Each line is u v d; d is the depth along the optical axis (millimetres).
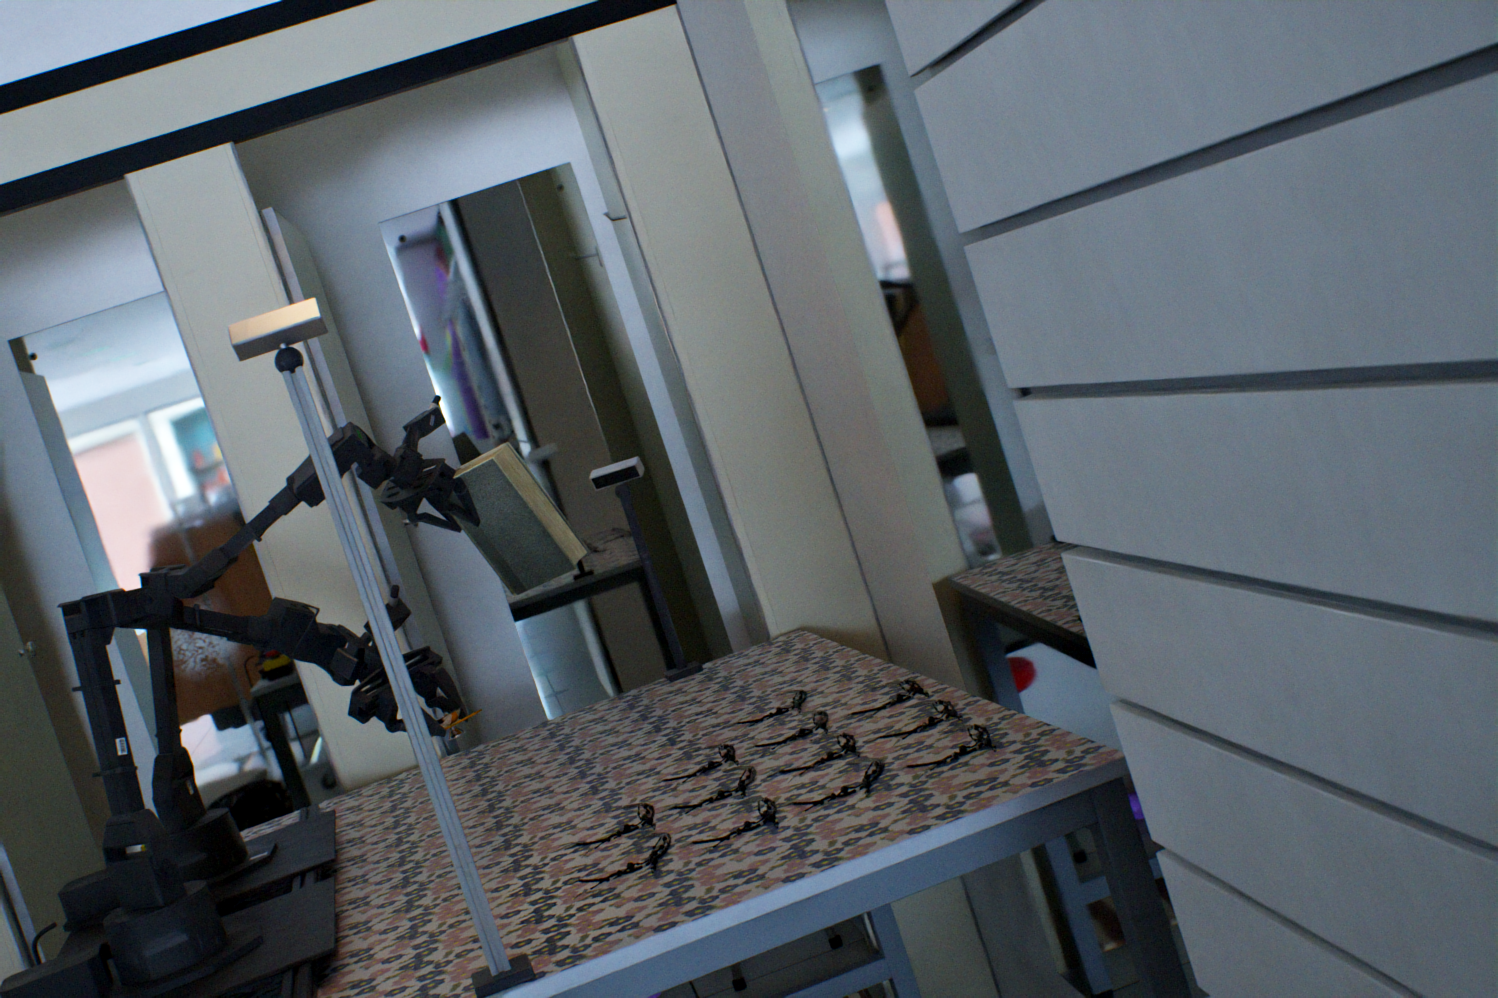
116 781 2365
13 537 4424
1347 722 913
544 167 4558
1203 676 1083
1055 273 1098
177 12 4432
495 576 4577
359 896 2613
